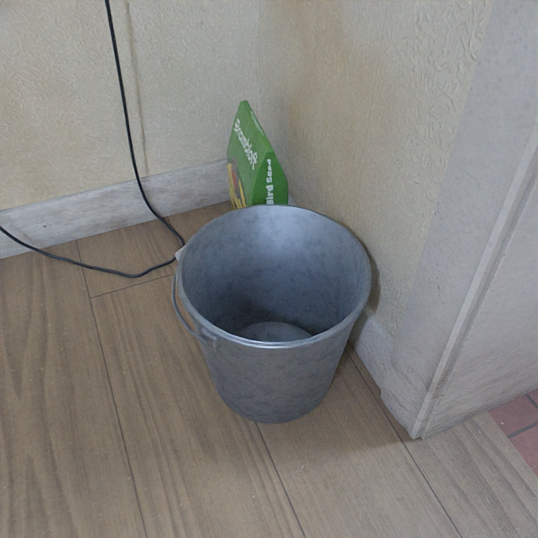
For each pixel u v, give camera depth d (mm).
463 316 595
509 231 510
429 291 632
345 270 783
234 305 887
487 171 491
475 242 540
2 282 1001
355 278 754
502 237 513
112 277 1015
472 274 557
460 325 606
